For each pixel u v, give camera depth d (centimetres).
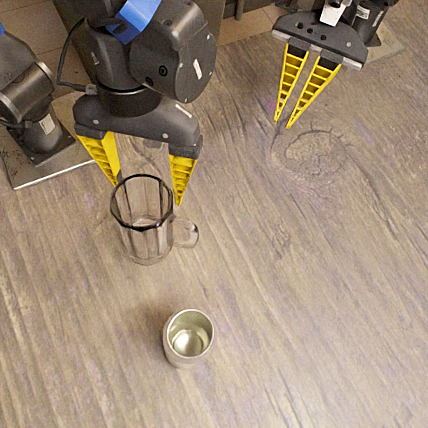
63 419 55.4
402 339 63.0
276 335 61.9
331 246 68.3
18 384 56.7
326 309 64.0
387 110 80.8
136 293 62.8
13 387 56.5
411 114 80.8
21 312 60.5
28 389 56.5
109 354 59.1
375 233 69.9
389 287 66.2
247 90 80.2
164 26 30.2
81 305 61.5
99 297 62.2
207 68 35.7
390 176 74.7
